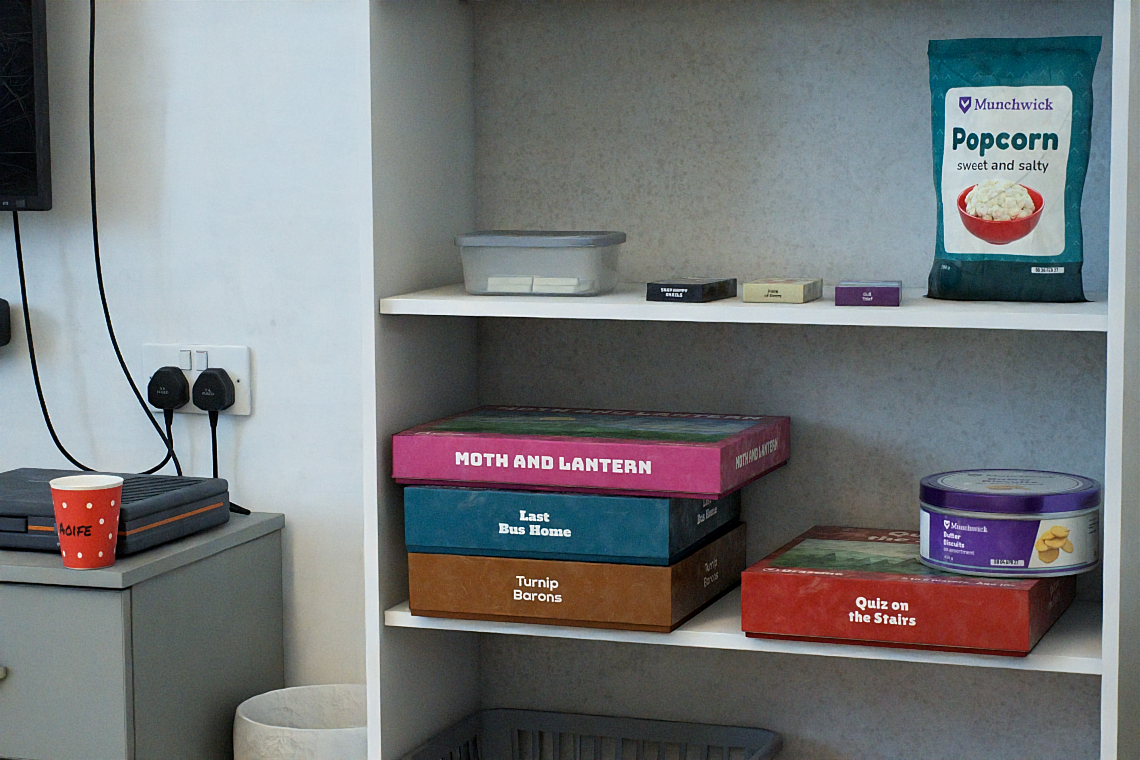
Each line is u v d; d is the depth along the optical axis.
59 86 3.151
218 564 2.940
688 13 2.839
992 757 2.819
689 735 2.909
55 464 3.213
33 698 2.785
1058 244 2.562
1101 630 2.610
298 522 3.109
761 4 2.810
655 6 2.851
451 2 2.859
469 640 2.974
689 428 2.726
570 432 2.700
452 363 2.896
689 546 2.676
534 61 2.905
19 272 3.147
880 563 2.613
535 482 2.650
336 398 3.074
